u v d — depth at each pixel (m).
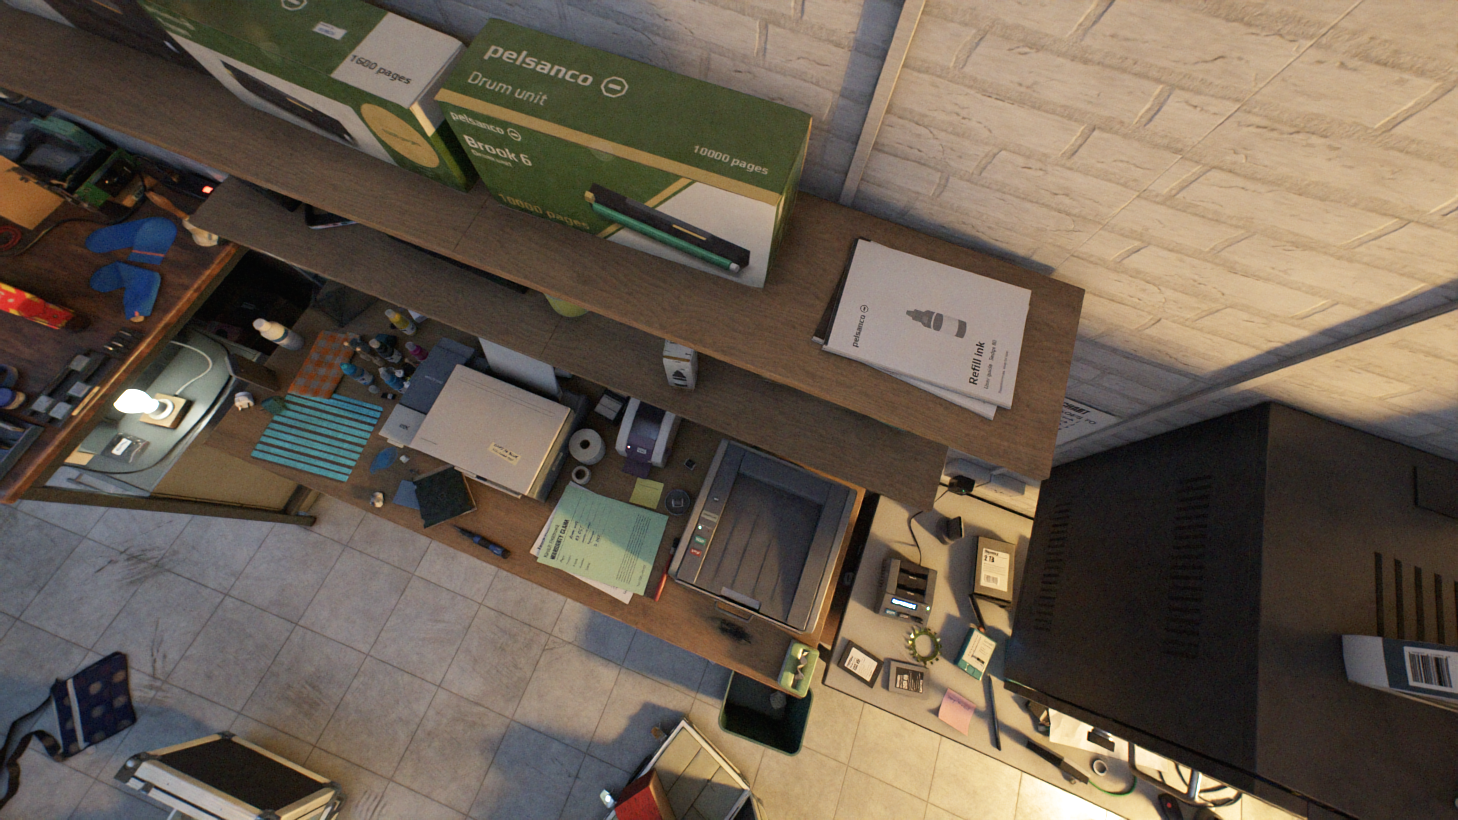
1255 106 0.413
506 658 2.014
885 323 0.596
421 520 1.435
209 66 0.617
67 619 2.014
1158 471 0.837
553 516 1.449
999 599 1.422
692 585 1.268
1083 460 1.038
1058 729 1.323
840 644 1.375
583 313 0.941
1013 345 0.593
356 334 1.597
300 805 1.631
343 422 1.510
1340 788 0.564
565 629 2.053
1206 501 0.734
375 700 1.957
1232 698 0.611
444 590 2.082
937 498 1.504
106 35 0.677
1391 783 0.568
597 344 0.926
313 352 1.574
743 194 0.470
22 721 1.912
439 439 1.345
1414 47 0.356
